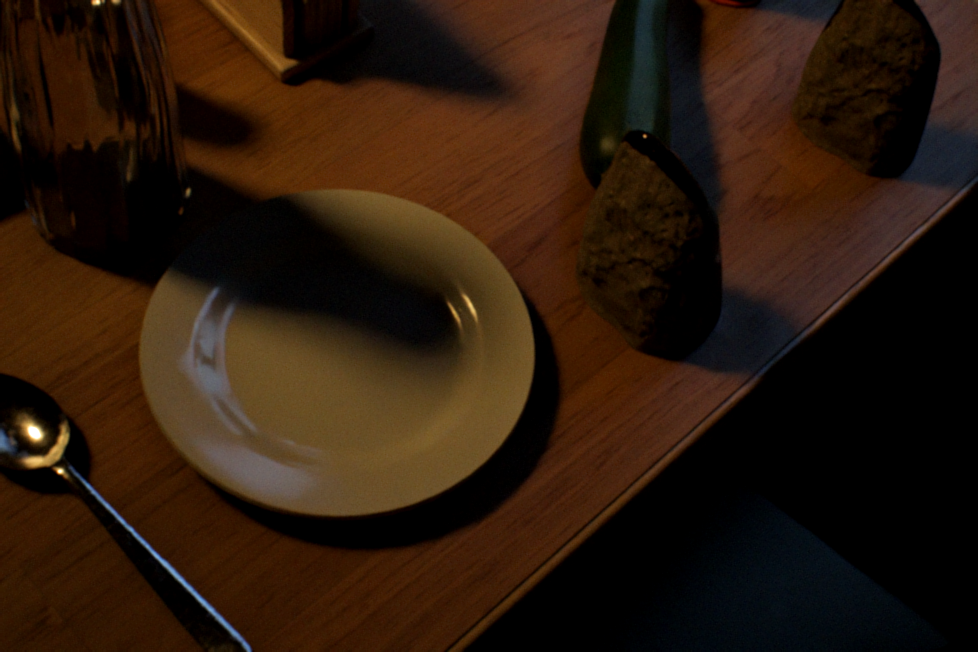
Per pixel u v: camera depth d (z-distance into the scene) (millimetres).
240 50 738
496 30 784
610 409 640
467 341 638
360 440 599
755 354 675
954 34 857
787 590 913
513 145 732
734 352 674
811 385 1141
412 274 658
